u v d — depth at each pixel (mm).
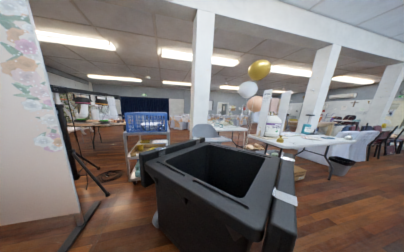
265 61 1424
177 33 2482
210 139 1328
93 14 2029
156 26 2287
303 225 919
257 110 1740
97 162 1895
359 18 1979
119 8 1895
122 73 5417
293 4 1752
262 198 402
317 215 1012
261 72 1457
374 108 3217
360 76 5016
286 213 297
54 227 858
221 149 956
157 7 1467
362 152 2116
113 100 2186
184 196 458
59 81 5183
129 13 1990
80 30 2459
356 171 1802
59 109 1065
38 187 714
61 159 707
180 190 468
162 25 2256
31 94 601
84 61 4111
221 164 975
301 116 2660
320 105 2446
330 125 3205
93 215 961
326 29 2022
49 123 649
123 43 2913
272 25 1765
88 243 762
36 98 610
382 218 997
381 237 843
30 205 727
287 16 1789
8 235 798
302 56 3365
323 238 827
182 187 457
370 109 3280
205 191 430
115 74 5604
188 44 2889
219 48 3028
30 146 654
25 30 541
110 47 2974
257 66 1442
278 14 1747
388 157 2425
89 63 4286
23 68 571
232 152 899
